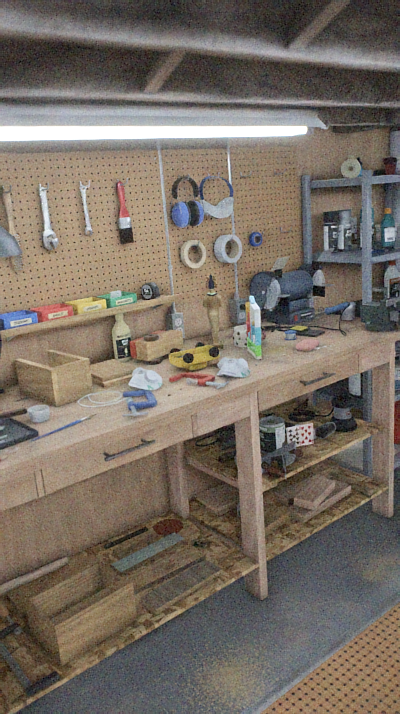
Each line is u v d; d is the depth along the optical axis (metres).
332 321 2.680
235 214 2.594
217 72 1.531
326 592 2.303
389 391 2.602
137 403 1.780
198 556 2.274
